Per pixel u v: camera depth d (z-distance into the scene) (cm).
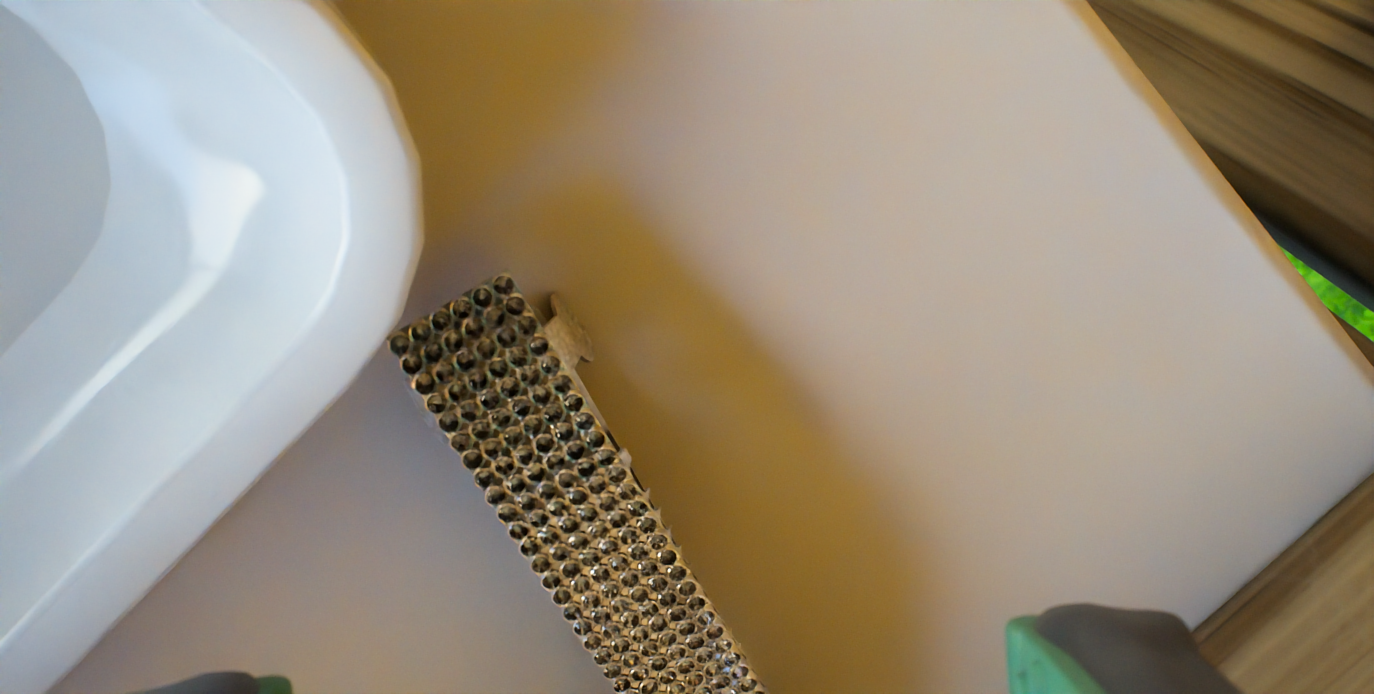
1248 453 20.4
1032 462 19.6
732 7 16.0
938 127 17.2
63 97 14.4
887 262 17.8
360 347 14.4
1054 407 19.3
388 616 18.2
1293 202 27.6
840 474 18.9
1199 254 18.8
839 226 17.4
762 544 19.1
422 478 17.5
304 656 18.2
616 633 17.2
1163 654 11.4
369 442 17.1
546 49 15.7
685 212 16.9
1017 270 18.3
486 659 18.8
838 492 19.1
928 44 16.7
